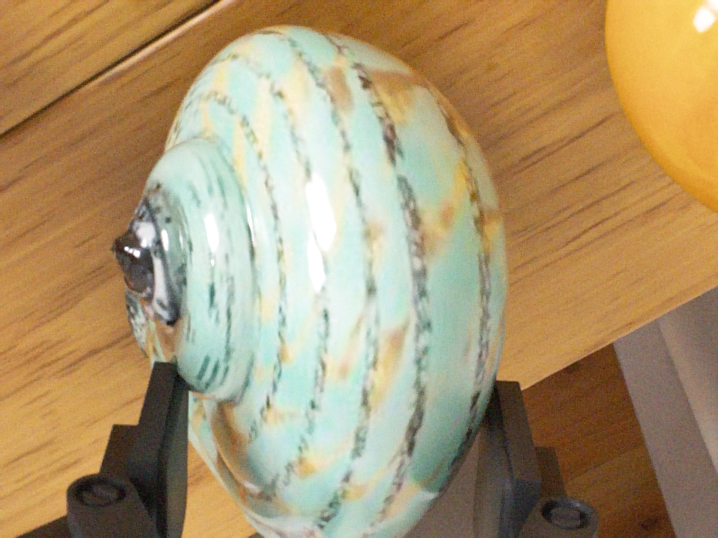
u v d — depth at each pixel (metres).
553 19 0.320
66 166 0.324
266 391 0.268
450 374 0.261
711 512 1.088
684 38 0.268
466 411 0.269
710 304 0.639
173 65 0.313
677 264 0.366
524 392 1.422
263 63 0.270
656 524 1.564
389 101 0.263
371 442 0.259
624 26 0.282
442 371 0.260
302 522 0.277
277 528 0.286
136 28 0.307
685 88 0.271
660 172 0.349
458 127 0.276
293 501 0.274
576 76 0.329
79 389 0.361
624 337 1.242
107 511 0.242
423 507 0.278
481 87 0.327
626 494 1.529
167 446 0.260
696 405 0.618
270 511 0.283
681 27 0.269
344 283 0.252
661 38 0.272
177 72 0.314
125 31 0.307
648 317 0.375
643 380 1.201
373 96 0.262
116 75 0.313
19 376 0.356
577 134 0.339
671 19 0.270
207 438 0.310
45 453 0.372
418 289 0.254
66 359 0.355
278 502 0.278
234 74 0.274
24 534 0.244
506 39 0.321
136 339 0.348
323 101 0.259
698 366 0.622
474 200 0.268
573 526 0.250
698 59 0.268
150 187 0.282
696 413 0.618
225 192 0.267
